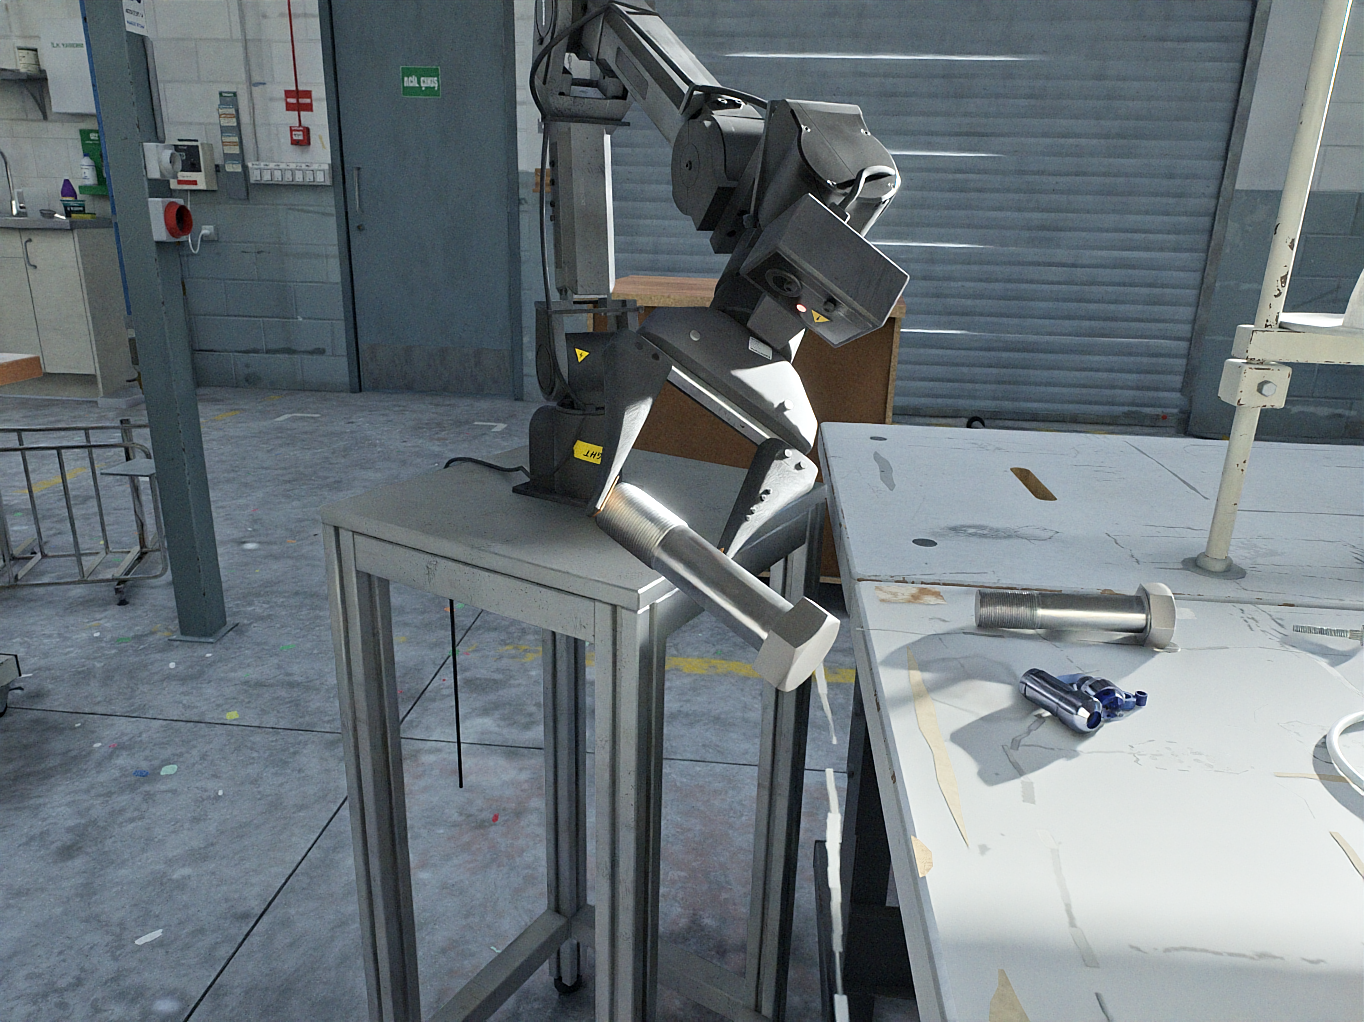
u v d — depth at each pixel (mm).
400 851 967
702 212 567
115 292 4952
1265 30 4289
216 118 4962
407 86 4831
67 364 4871
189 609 2336
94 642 2328
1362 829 450
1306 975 362
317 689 2135
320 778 1810
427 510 842
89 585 2661
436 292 5145
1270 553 819
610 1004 813
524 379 5232
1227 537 763
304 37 4796
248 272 5200
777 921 1088
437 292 5144
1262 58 4404
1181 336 4754
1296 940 379
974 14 4432
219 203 5102
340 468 3866
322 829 1666
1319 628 652
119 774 1805
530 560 732
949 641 635
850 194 471
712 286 2582
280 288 5211
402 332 5232
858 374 2389
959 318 4838
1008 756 501
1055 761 499
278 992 1322
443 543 773
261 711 2038
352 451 4127
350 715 906
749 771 1869
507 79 4750
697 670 2268
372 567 833
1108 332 4783
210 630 2354
